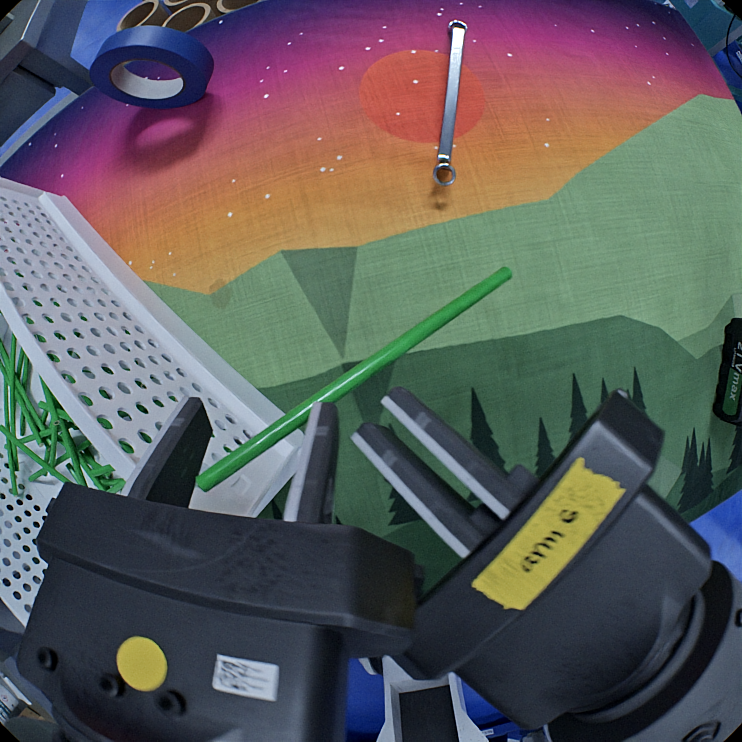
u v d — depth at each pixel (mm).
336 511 329
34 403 326
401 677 402
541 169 280
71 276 223
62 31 286
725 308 282
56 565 64
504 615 85
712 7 352
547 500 89
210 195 297
